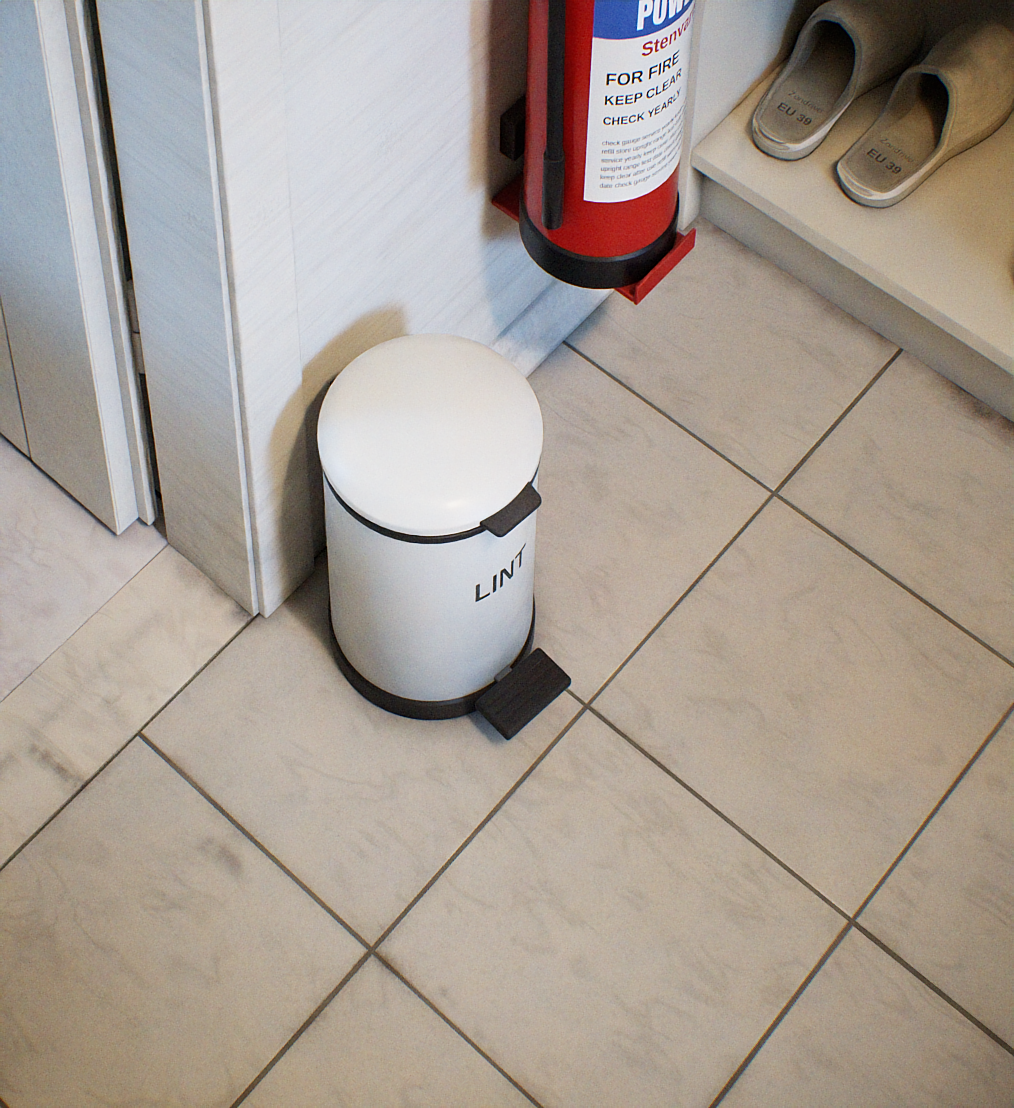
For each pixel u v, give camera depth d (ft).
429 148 6.448
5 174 6.274
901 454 7.224
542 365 7.482
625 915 6.264
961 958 6.165
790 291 7.658
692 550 7.013
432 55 6.232
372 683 6.640
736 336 7.541
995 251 7.284
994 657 6.751
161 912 6.299
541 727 6.637
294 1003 6.126
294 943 6.233
